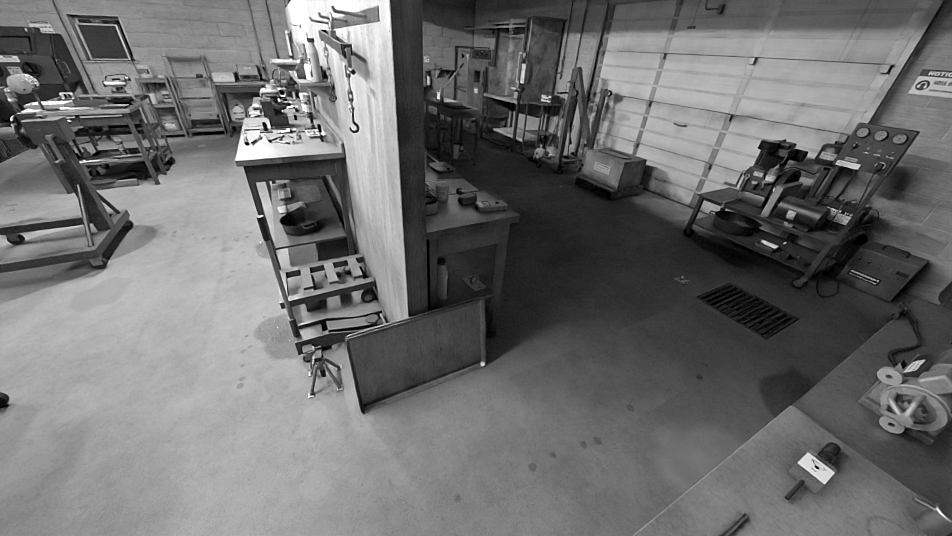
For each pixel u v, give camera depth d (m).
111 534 1.176
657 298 2.538
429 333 1.690
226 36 5.793
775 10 3.076
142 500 1.271
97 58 5.219
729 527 0.525
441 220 1.558
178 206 3.501
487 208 1.655
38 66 4.547
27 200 3.461
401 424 1.594
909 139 2.112
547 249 3.097
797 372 1.977
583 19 4.973
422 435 1.553
